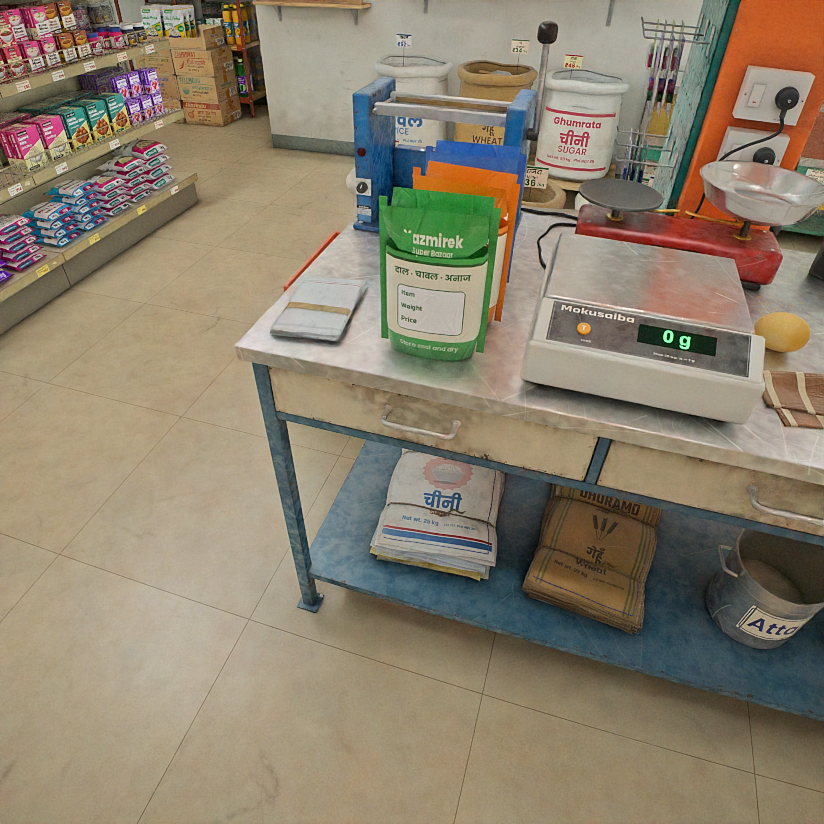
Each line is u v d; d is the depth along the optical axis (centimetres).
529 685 130.0
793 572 123.9
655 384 74.6
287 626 140.0
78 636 136.5
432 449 92.7
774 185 105.1
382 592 129.9
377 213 122.6
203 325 239.4
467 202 75.7
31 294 242.4
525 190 212.4
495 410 81.3
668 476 81.1
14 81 211.1
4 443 185.5
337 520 145.0
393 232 74.9
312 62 371.6
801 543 120.0
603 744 120.4
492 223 73.5
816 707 110.7
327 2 333.7
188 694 127.0
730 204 95.5
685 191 120.0
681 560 137.2
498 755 118.7
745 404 72.3
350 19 348.0
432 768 116.7
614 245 94.0
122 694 126.5
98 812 108.9
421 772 116.1
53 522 162.0
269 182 365.0
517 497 151.5
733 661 118.2
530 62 334.3
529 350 77.3
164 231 308.6
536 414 79.5
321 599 145.2
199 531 160.9
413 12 335.4
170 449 184.8
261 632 138.7
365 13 343.3
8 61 209.0
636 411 78.6
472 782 114.8
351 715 124.5
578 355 75.4
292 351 87.9
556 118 310.2
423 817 110.0
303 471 178.7
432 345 84.5
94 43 244.6
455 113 103.1
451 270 75.7
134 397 204.0
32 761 115.3
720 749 119.4
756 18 97.5
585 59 324.6
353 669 132.3
